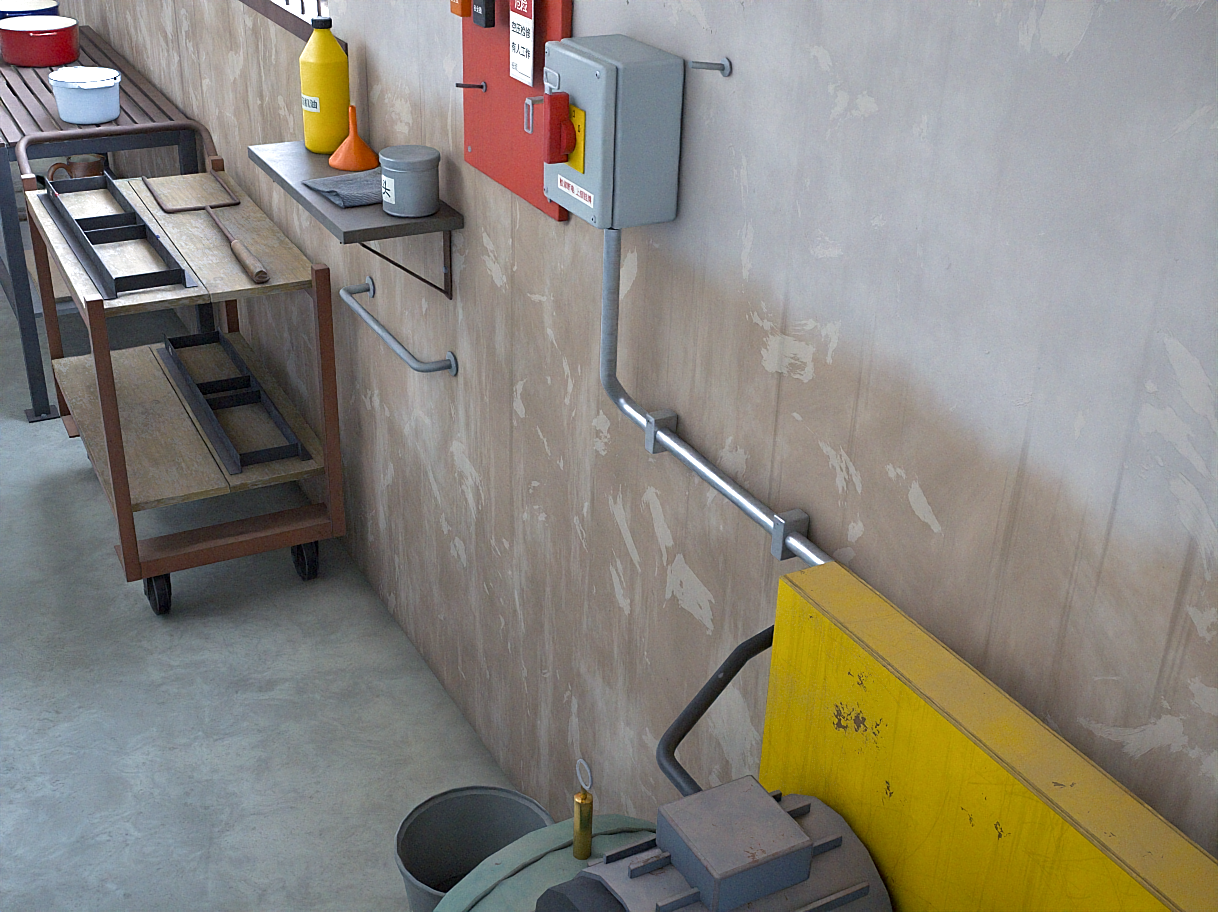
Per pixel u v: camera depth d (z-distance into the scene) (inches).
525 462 88.46
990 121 47.45
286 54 115.95
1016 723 45.74
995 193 47.90
